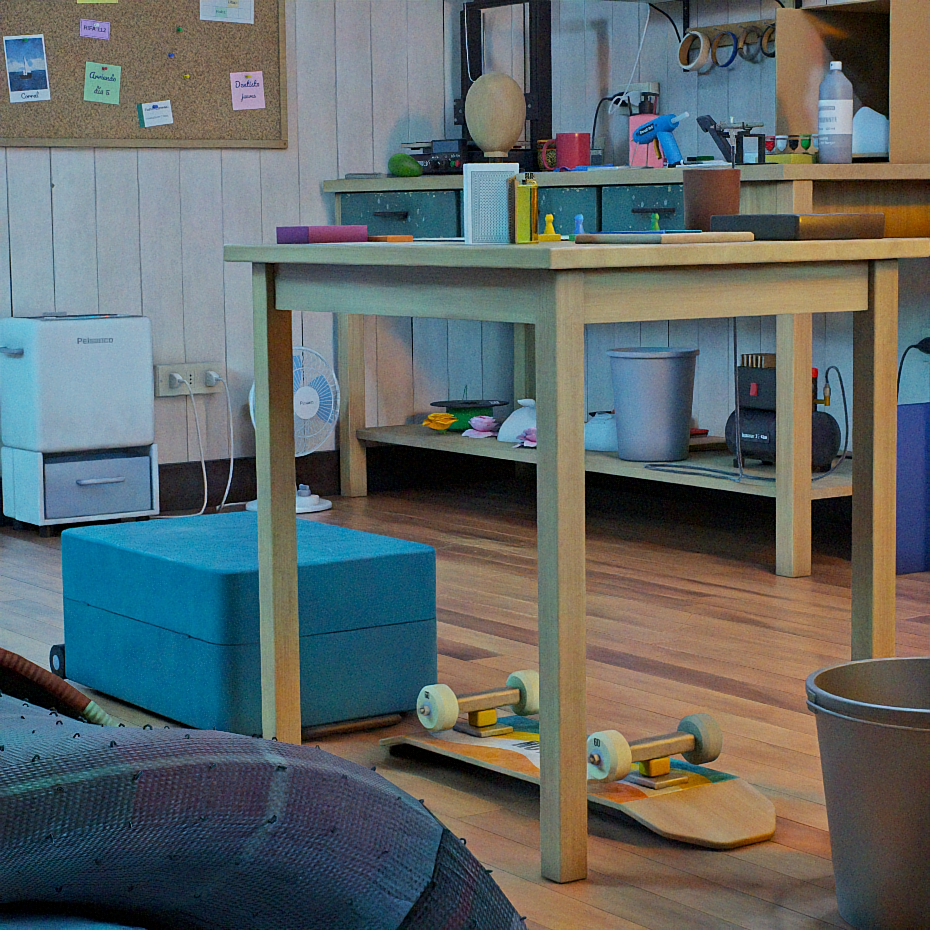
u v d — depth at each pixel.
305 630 3.124
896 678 2.411
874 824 2.219
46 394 5.078
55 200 5.341
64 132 5.326
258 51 5.598
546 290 2.380
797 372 4.389
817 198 4.619
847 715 2.218
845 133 4.452
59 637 3.908
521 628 3.936
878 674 2.406
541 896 2.396
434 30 5.898
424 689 2.923
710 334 5.525
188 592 3.126
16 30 5.238
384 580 3.190
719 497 5.512
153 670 3.233
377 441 5.906
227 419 5.651
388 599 3.197
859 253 2.572
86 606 3.405
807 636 3.826
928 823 2.188
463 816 2.717
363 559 3.168
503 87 5.298
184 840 0.559
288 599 2.925
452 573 4.542
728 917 2.317
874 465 2.650
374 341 5.875
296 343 5.743
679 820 2.587
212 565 3.103
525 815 2.718
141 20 5.414
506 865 2.512
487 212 2.564
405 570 3.209
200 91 5.518
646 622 3.977
